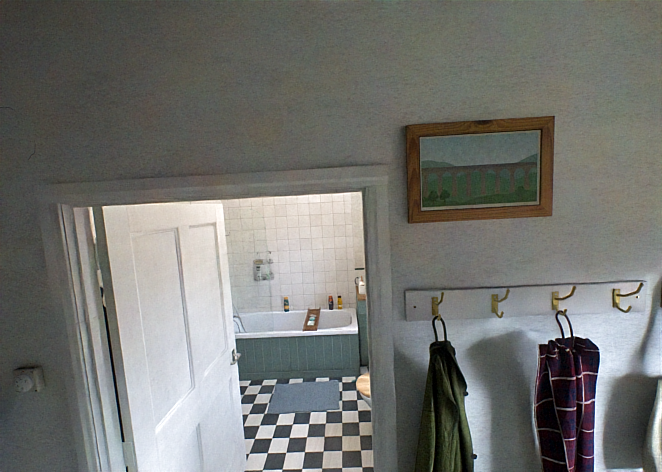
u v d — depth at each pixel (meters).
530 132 0.884
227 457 1.966
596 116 0.888
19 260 0.979
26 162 0.944
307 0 0.873
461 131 0.880
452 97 0.892
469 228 0.933
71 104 0.921
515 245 0.935
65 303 0.976
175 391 1.450
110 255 1.087
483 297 0.935
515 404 0.991
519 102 0.889
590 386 0.895
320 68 0.892
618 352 0.963
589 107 0.886
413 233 0.938
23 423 1.042
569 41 0.868
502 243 0.935
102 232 1.072
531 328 0.962
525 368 0.977
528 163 0.894
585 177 0.908
